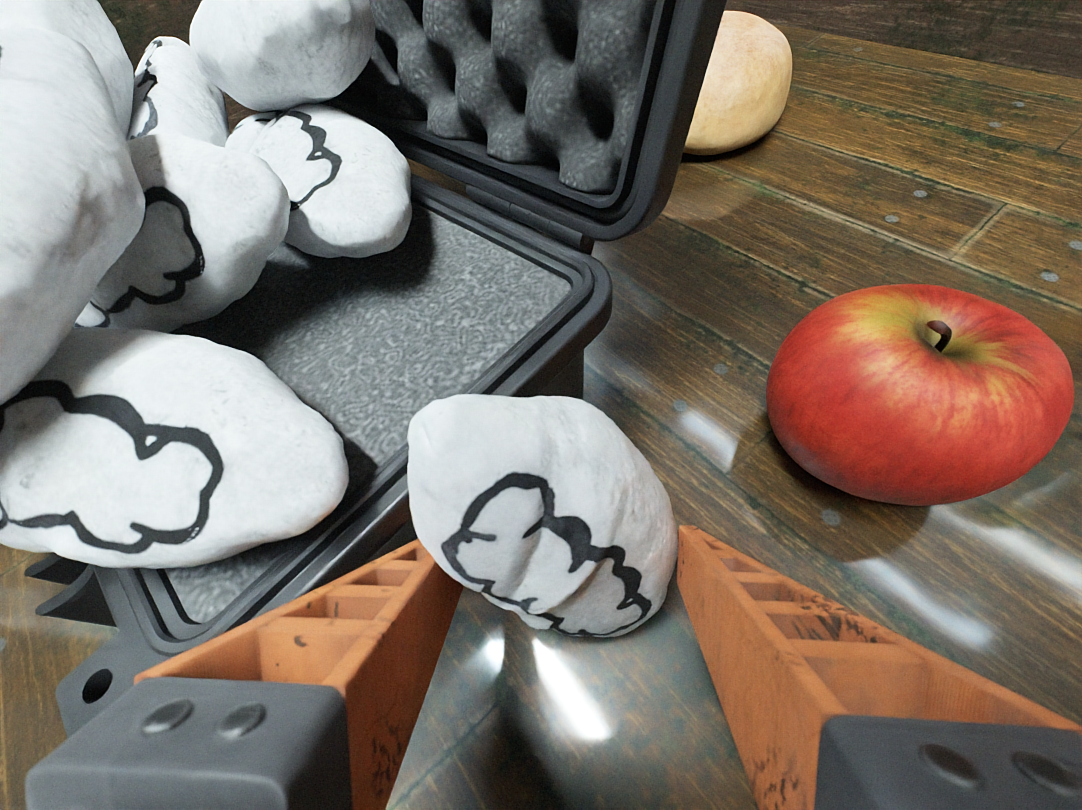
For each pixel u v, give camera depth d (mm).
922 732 50
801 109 291
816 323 136
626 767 127
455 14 139
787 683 61
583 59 114
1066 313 184
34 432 88
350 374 128
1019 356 114
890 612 138
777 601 79
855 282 209
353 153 129
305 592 95
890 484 128
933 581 141
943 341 119
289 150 137
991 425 111
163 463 85
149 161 109
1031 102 260
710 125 254
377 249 126
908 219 225
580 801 125
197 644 90
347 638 69
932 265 207
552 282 136
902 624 136
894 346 118
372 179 125
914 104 275
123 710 54
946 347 127
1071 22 255
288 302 150
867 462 127
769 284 216
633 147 115
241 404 90
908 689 64
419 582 86
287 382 130
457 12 138
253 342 141
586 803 125
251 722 51
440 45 145
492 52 134
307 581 96
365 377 126
